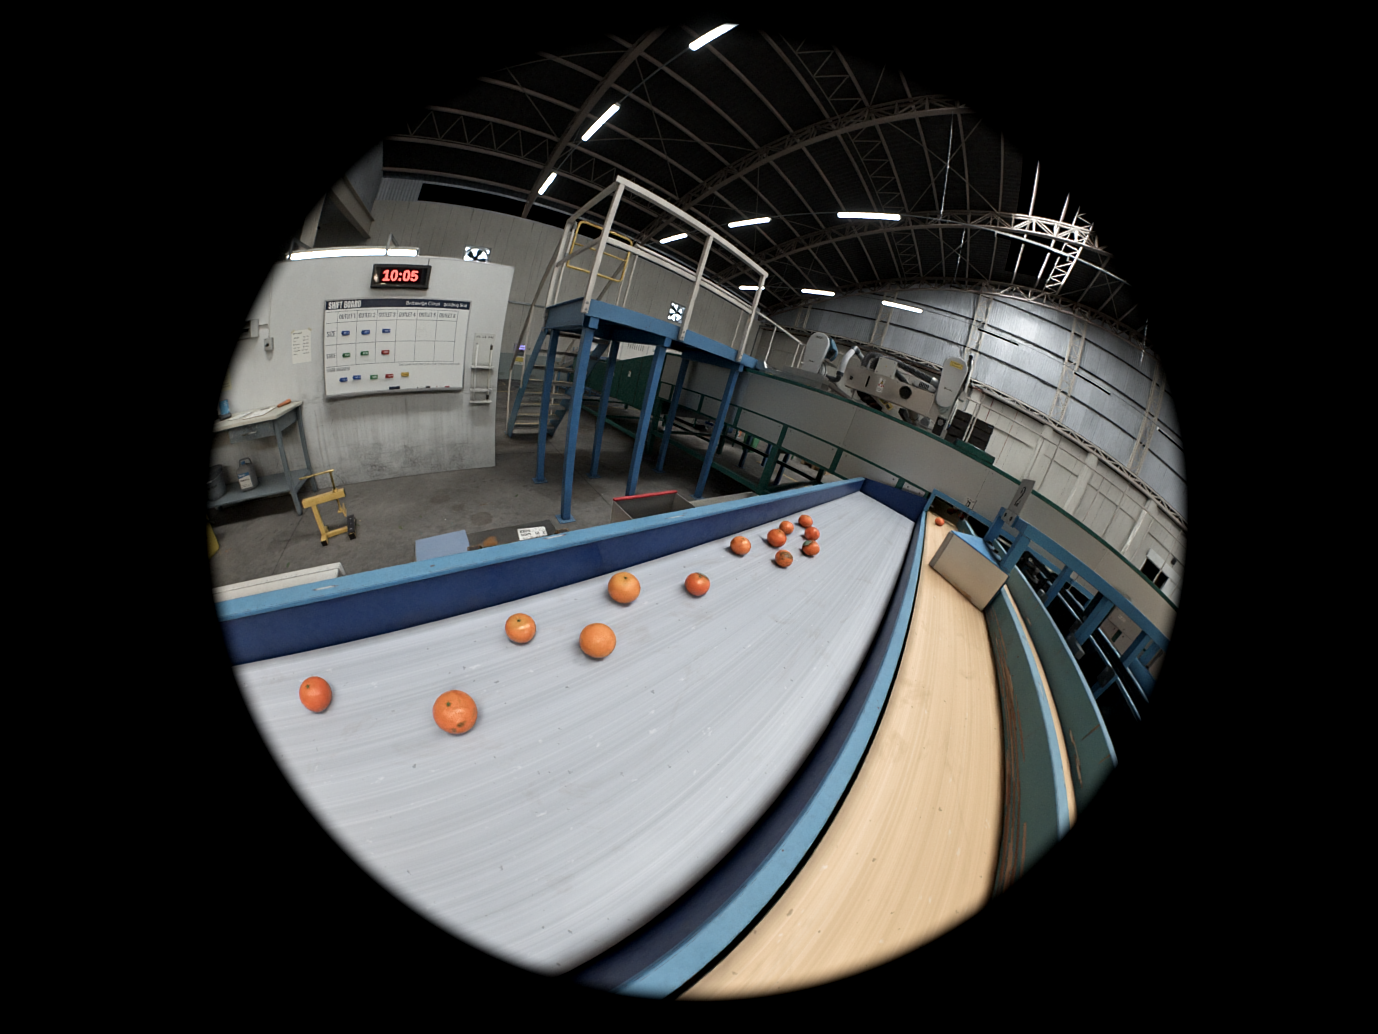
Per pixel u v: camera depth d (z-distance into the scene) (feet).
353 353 4.065
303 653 0.561
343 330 3.499
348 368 4.138
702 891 0.493
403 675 0.860
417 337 5.357
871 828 0.552
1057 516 3.656
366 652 0.824
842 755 0.848
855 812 0.618
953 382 5.288
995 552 2.403
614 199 3.765
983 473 4.998
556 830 0.620
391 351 4.960
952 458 5.528
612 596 1.770
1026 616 2.182
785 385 8.564
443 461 7.900
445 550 2.255
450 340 6.161
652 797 0.855
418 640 1.053
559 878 0.454
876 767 0.786
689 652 1.635
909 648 1.495
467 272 5.367
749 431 9.875
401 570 1.012
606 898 0.433
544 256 24.232
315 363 3.243
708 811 0.840
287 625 0.493
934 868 0.344
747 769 1.048
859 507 5.655
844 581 2.822
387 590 0.937
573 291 29.341
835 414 7.616
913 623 1.753
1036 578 3.561
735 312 48.495
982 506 5.113
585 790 0.807
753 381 9.368
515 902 0.309
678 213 4.717
